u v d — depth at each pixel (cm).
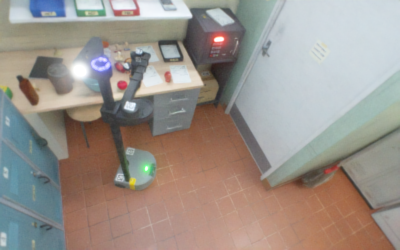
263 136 214.5
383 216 219.8
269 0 164.8
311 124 159.0
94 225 174.5
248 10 188.8
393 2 101.5
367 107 118.3
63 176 189.7
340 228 217.4
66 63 163.9
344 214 226.9
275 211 212.9
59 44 168.4
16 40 154.7
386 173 212.6
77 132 214.5
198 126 249.3
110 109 100.7
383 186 217.8
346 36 123.7
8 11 139.1
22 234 104.3
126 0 154.0
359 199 240.9
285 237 201.2
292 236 203.1
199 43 181.5
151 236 178.8
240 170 229.5
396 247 215.1
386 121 144.9
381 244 217.3
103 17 139.5
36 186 132.7
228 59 204.7
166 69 182.9
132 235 176.3
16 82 146.1
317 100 150.0
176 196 200.9
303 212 218.5
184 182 209.5
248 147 243.9
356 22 117.5
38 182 137.1
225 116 265.8
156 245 176.1
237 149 243.1
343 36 125.2
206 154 231.4
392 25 103.7
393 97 106.5
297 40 154.2
